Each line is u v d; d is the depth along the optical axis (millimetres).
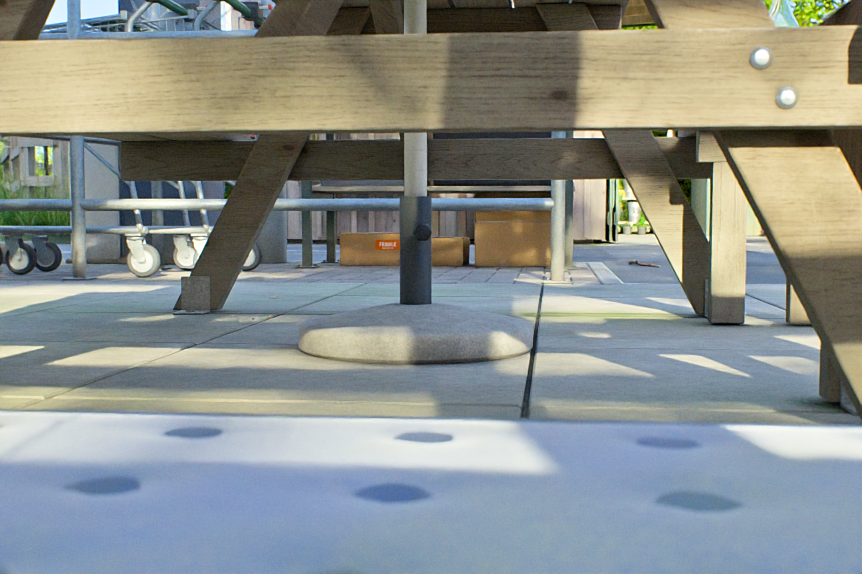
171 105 1126
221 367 1658
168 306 2784
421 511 460
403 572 388
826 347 1139
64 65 1135
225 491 493
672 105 1072
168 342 1994
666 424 670
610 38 1074
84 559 396
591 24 2478
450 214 8929
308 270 4649
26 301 2958
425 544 414
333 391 1428
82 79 1134
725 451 580
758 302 2919
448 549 407
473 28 2551
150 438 615
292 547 411
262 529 433
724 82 1065
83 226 3960
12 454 570
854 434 627
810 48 1055
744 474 526
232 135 2648
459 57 1091
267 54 1111
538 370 1628
